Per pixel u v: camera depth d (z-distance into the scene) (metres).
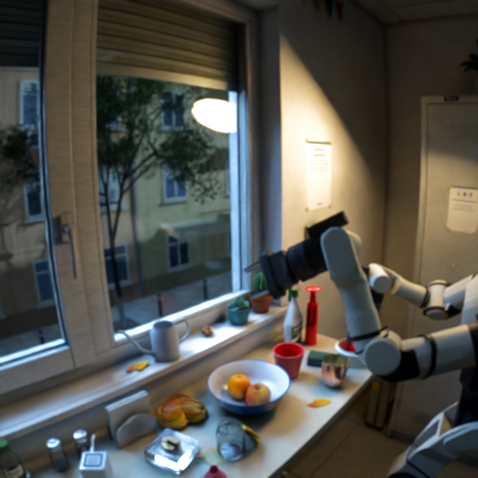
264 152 1.411
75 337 0.906
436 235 1.598
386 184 2.219
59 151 0.818
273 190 1.412
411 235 2.157
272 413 0.989
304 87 1.418
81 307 0.913
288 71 1.327
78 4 0.790
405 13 1.777
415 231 2.135
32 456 0.740
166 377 1.063
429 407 1.713
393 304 2.307
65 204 0.850
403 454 1.031
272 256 0.862
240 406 0.913
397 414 1.853
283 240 1.430
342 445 1.891
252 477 0.745
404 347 0.680
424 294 1.179
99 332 0.983
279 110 1.328
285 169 1.384
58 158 0.819
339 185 1.729
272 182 1.409
